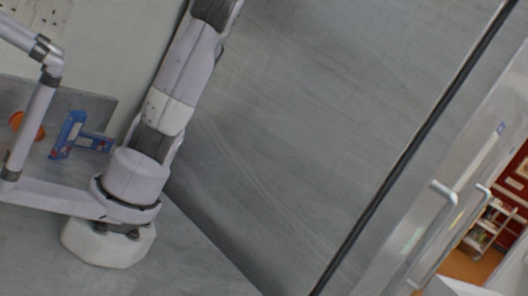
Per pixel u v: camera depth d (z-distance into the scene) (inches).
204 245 34.00
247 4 37.36
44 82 20.14
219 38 24.69
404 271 29.76
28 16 32.09
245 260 35.31
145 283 26.41
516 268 106.37
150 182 25.57
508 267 107.29
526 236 105.67
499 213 322.06
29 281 22.02
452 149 27.86
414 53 29.16
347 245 31.11
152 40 42.92
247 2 37.38
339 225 31.07
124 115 45.64
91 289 23.70
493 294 69.97
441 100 28.66
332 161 31.76
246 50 37.03
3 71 34.30
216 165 37.84
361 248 30.18
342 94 31.76
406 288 65.28
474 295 63.79
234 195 36.48
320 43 33.13
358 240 30.34
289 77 34.41
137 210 25.72
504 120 38.50
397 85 29.60
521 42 25.90
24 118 22.30
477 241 253.04
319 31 33.27
